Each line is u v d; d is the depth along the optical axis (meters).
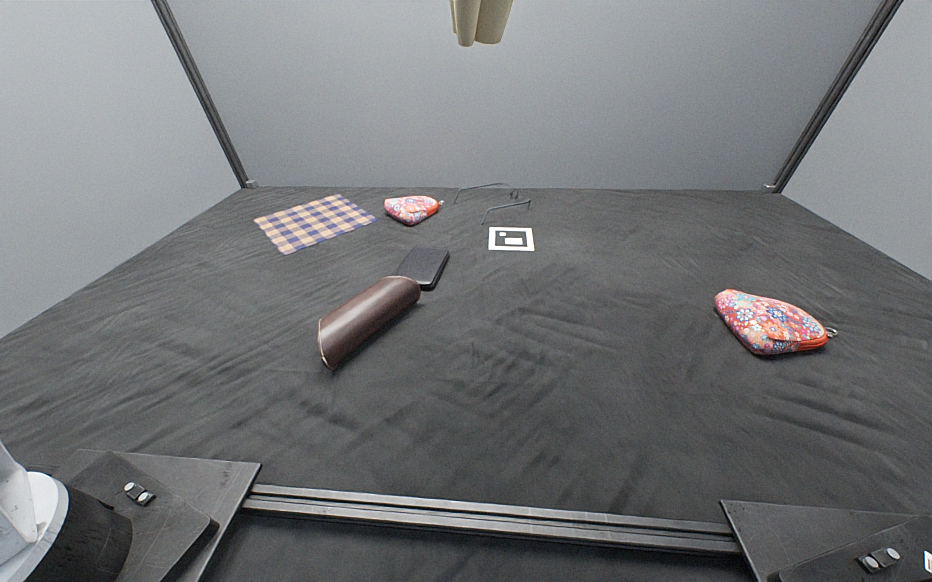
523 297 0.503
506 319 0.466
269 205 0.795
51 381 0.400
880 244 0.578
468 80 0.700
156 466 0.292
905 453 0.311
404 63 0.689
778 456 0.311
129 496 0.260
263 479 0.306
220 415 0.359
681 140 0.741
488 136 0.769
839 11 0.585
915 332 0.429
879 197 0.582
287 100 0.754
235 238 0.670
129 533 0.238
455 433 0.336
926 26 0.526
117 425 0.352
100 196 0.569
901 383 0.370
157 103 0.660
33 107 0.483
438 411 0.356
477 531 0.257
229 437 0.339
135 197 0.625
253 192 0.863
